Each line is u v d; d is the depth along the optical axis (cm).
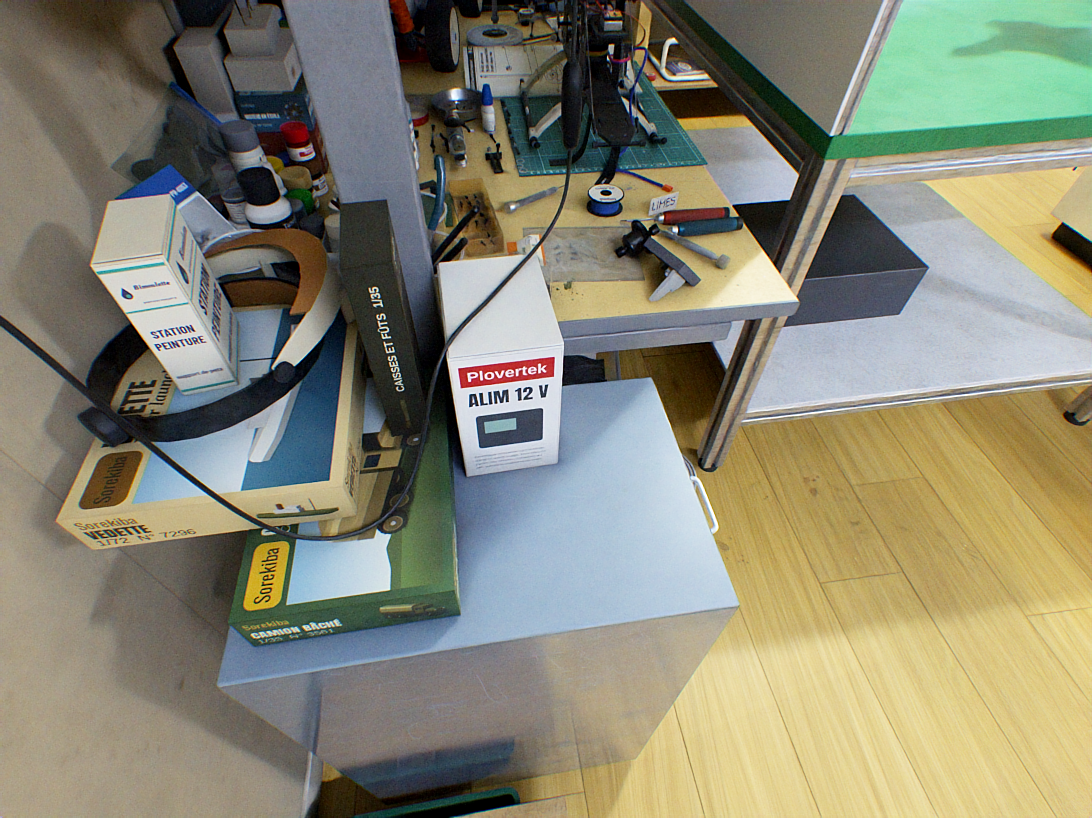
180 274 43.3
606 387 65.7
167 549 61.0
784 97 88.6
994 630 117.5
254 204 61.9
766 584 122.9
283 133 75.5
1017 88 89.2
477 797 88.2
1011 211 225.0
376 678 48.7
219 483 44.3
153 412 48.9
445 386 59.2
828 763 101.6
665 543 52.7
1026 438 150.6
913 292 152.2
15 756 41.0
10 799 40.4
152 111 68.2
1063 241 208.8
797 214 90.0
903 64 96.0
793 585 122.9
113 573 52.4
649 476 57.6
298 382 50.8
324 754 64.7
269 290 57.0
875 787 99.5
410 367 47.6
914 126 80.4
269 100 78.0
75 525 42.8
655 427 61.9
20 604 42.4
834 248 140.0
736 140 211.2
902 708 107.6
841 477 141.5
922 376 131.6
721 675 110.6
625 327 66.7
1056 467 144.6
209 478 44.6
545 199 82.7
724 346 137.5
